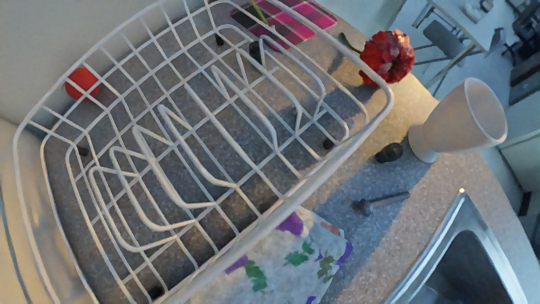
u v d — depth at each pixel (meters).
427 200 0.225
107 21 0.219
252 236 0.111
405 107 0.265
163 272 0.192
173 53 0.270
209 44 0.288
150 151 0.211
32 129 0.213
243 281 0.160
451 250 0.273
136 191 0.219
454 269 0.289
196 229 0.210
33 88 0.179
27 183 0.165
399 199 0.215
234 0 0.326
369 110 0.261
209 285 0.160
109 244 0.196
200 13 0.314
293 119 0.252
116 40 0.257
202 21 0.306
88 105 0.254
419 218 0.218
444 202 0.225
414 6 1.779
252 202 0.221
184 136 0.220
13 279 0.080
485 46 0.604
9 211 0.116
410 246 0.208
